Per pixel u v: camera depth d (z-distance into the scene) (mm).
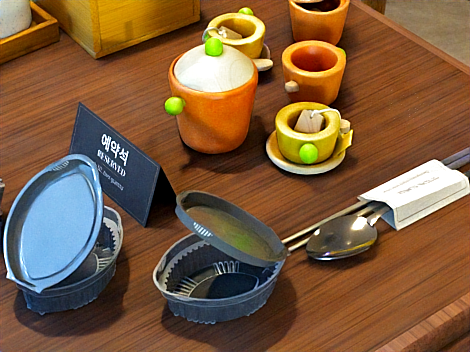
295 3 1039
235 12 1113
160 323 784
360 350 764
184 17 1086
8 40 1034
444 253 839
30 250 783
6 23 1035
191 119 906
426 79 1019
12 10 1032
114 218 832
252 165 922
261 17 1105
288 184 903
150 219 870
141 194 861
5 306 798
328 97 976
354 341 770
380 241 849
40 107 988
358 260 833
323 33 1040
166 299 803
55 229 781
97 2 1015
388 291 808
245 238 785
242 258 745
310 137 891
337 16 1031
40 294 764
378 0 1313
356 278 818
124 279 819
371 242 835
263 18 1103
